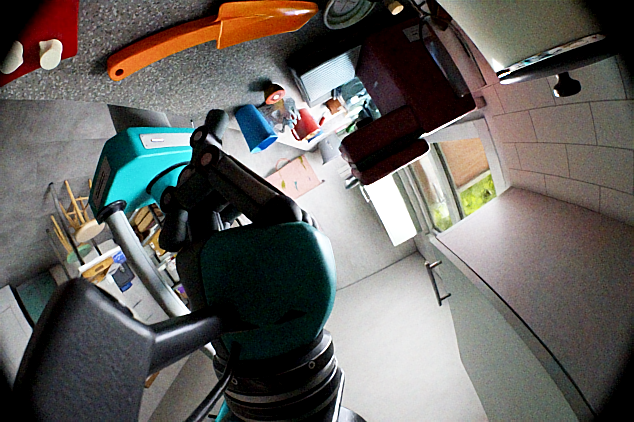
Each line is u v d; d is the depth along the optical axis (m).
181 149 0.382
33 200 0.490
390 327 1.640
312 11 0.186
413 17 0.229
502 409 0.198
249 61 0.241
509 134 0.312
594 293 0.079
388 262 2.519
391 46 0.256
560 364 0.072
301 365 0.060
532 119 0.223
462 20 0.065
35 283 0.772
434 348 1.176
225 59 0.206
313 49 0.272
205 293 0.058
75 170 0.780
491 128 0.373
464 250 0.351
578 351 0.061
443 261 0.412
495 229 0.329
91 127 0.677
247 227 0.067
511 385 0.165
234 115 0.388
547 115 0.180
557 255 0.169
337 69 0.337
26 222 0.482
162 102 0.200
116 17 0.055
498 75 0.076
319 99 0.522
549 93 0.151
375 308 1.989
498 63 0.067
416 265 2.197
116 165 0.246
